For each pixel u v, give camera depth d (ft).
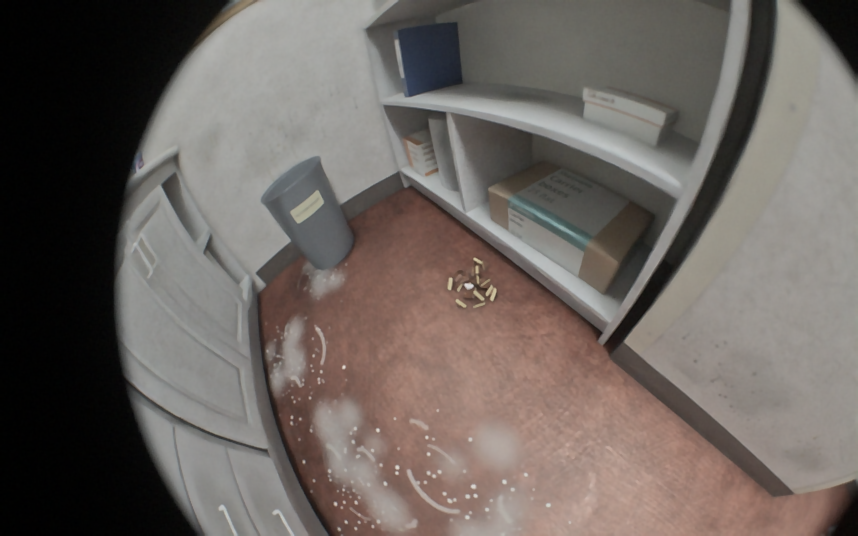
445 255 2.881
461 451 1.663
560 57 1.678
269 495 0.674
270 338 2.158
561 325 2.323
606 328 1.983
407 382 1.995
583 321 2.342
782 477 0.768
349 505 1.240
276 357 2.016
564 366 2.085
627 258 1.926
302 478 1.275
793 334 0.640
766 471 0.950
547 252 2.245
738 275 0.828
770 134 0.402
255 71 0.864
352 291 2.593
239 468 0.575
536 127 1.286
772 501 0.812
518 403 1.905
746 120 0.940
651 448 1.588
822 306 0.456
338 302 2.500
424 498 1.399
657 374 1.697
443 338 2.258
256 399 1.300
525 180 2.354
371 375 2.013
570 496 1.425
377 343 2.212
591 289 2.083
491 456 1.644
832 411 0.380
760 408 0.944
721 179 1.411
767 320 0.765
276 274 2.782
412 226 3.232
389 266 2.806
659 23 0.865
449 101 1.823
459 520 1.306
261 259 2.446
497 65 2.200
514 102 1.657
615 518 1.261
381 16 1.288
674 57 1.018
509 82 2.292
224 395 0.871
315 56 1.415
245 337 1.613
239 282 2.172
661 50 1.045
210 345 0.944
